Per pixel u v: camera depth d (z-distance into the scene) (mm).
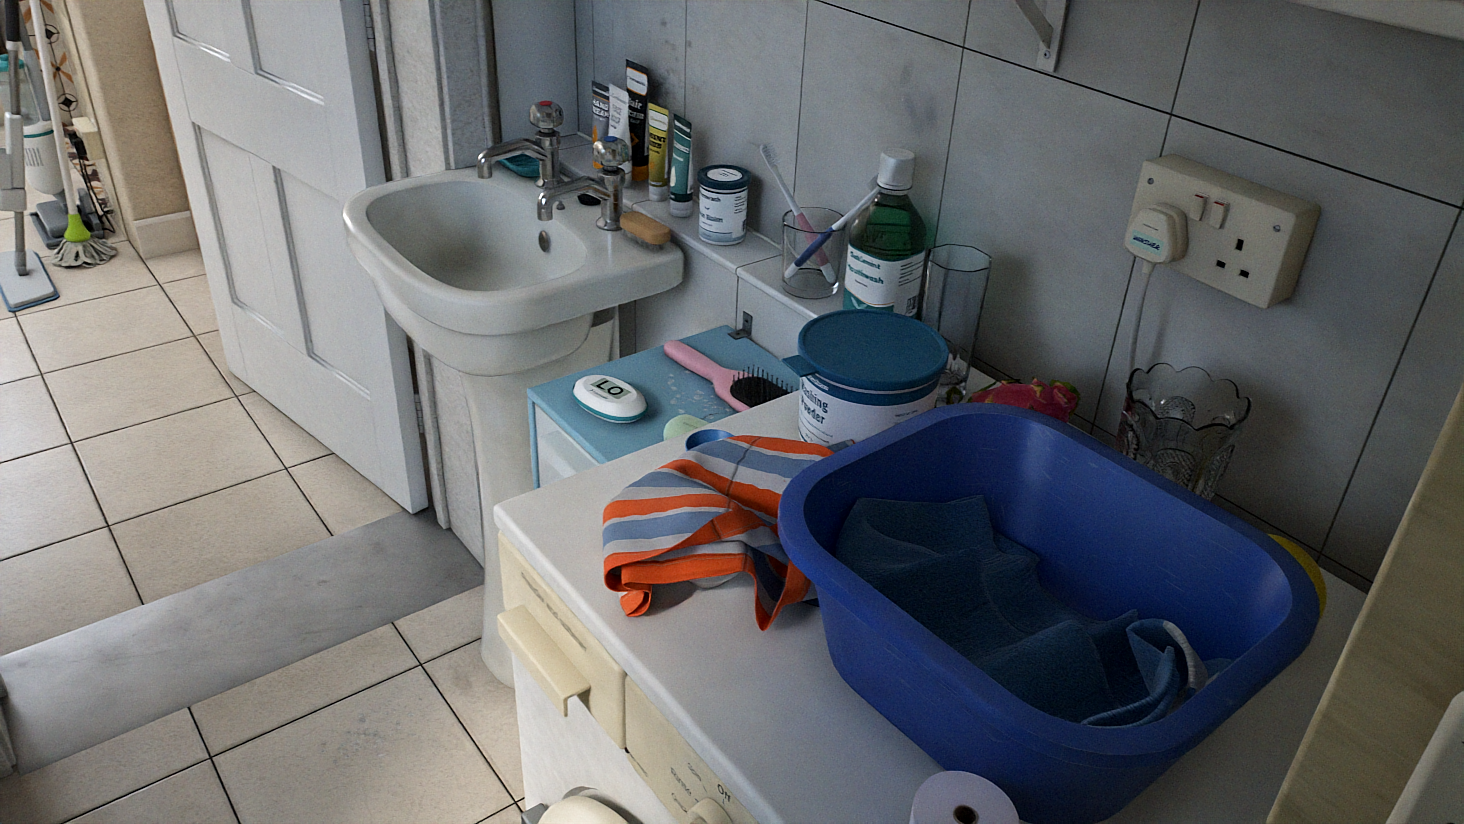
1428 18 617
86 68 3075
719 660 854
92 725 1828
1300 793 306
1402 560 264
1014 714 649
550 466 1357
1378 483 941
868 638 772
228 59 2143
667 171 1616
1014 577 882
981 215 1208
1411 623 266
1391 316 892
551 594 951
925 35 1197
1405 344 889
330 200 2081
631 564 871
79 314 2992
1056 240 1137
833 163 1377
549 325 1465
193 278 3196
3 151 3017
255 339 2568
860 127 1319
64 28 3140
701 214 1504
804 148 1413
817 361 1035
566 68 1798
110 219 3513
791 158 1439
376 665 1972
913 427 903
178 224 3301
